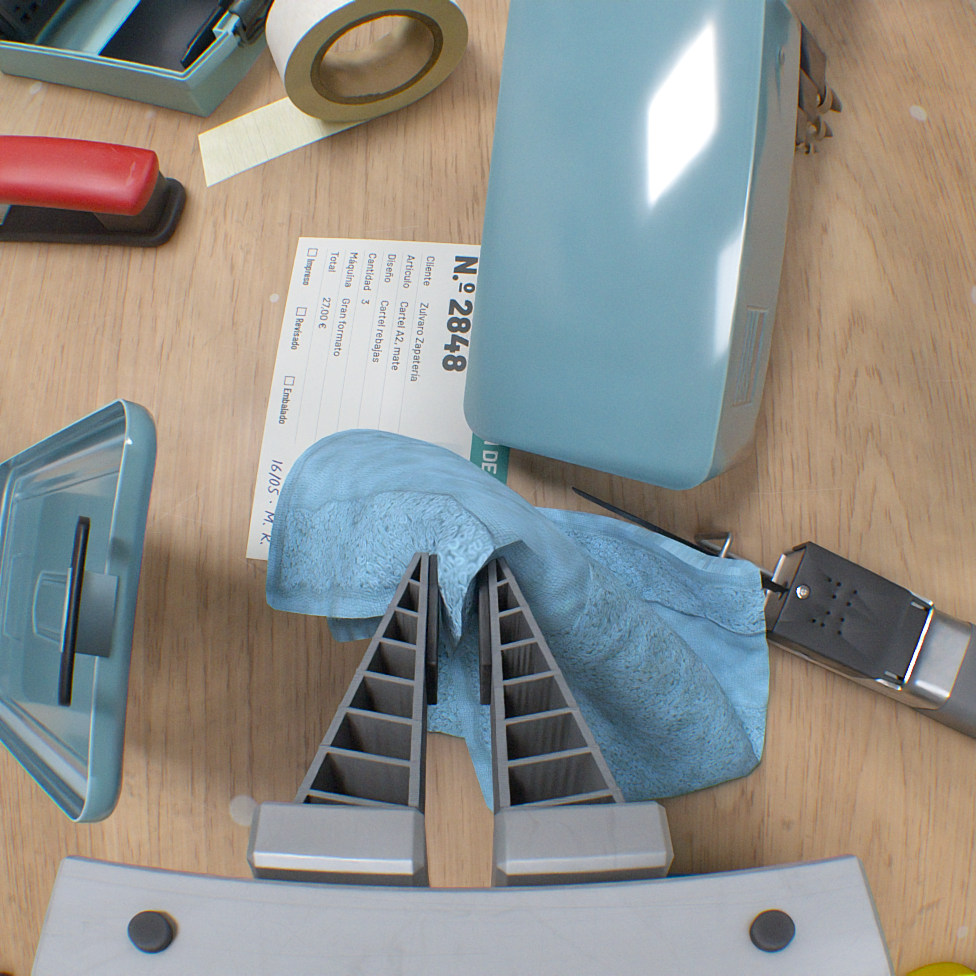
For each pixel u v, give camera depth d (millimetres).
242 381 362
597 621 209
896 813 313
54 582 237
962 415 347
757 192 248
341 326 365
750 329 269
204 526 350
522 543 176
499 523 177
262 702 334
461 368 359
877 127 379
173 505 352
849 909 95
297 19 313
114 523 172
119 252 379
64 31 413
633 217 266
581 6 261
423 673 148
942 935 298
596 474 348
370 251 372
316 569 236
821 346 356
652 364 271
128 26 408
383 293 367
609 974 90
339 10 305
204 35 356
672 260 261
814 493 343
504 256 296
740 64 235
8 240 381
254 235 377
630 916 97
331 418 357
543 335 292
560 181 278
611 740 302
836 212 369
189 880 99
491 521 176
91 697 192
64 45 410
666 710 249
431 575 175
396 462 229
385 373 360
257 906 97
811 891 98
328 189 380
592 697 254
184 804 326
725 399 261
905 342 355
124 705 170
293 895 99
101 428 216
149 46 403
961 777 314
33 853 322
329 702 333
